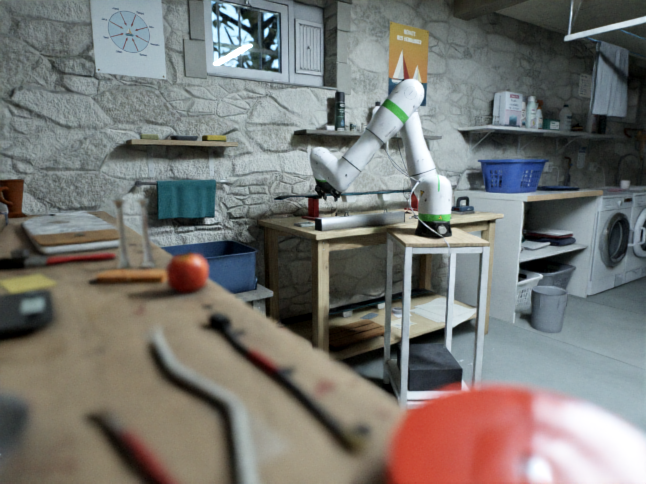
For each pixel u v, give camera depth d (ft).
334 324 8.379
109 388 1.310
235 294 6.404
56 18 5.798
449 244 5.376
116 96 6.333
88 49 6.053
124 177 6.553
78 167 6.195
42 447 1.037
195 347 1.603
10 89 5.635
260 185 7.840
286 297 8.508
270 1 7.871
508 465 0.835
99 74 6.172
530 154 12.497
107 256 3.051
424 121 9.919
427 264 10.295
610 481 0.788
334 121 8.536
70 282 2.496
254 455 1.007
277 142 7.905
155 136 6.432
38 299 1.987
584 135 12.565
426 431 0.935
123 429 1.059
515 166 9.701
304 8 8.279
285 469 0.960
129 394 1.276
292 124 8.024
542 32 11.960
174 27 6.639
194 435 1.082
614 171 15.632
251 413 1.177
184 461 0.987
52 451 1.023
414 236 5.854
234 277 6.357
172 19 6.606
